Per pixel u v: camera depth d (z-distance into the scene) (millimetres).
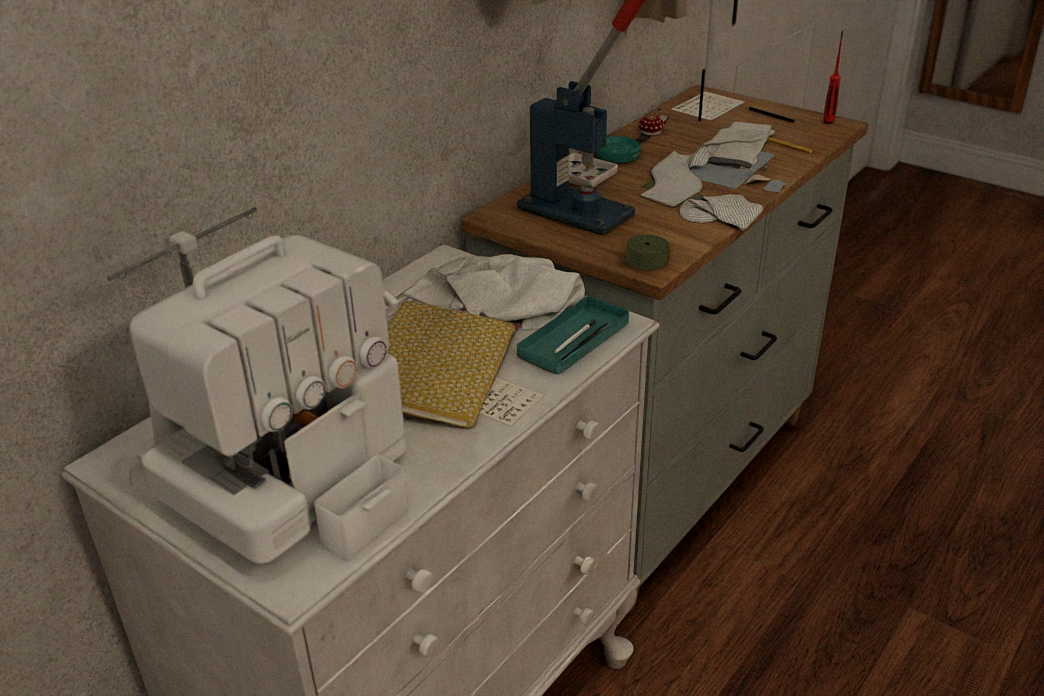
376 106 1689
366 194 1741
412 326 1585
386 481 1236
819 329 2578
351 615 1261
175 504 1234
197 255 1496
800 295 2367
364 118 1676
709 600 2254
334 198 1683
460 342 1562
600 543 1810
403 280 1781
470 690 1594
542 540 1619
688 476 2170
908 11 3762
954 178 4037
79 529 1488
